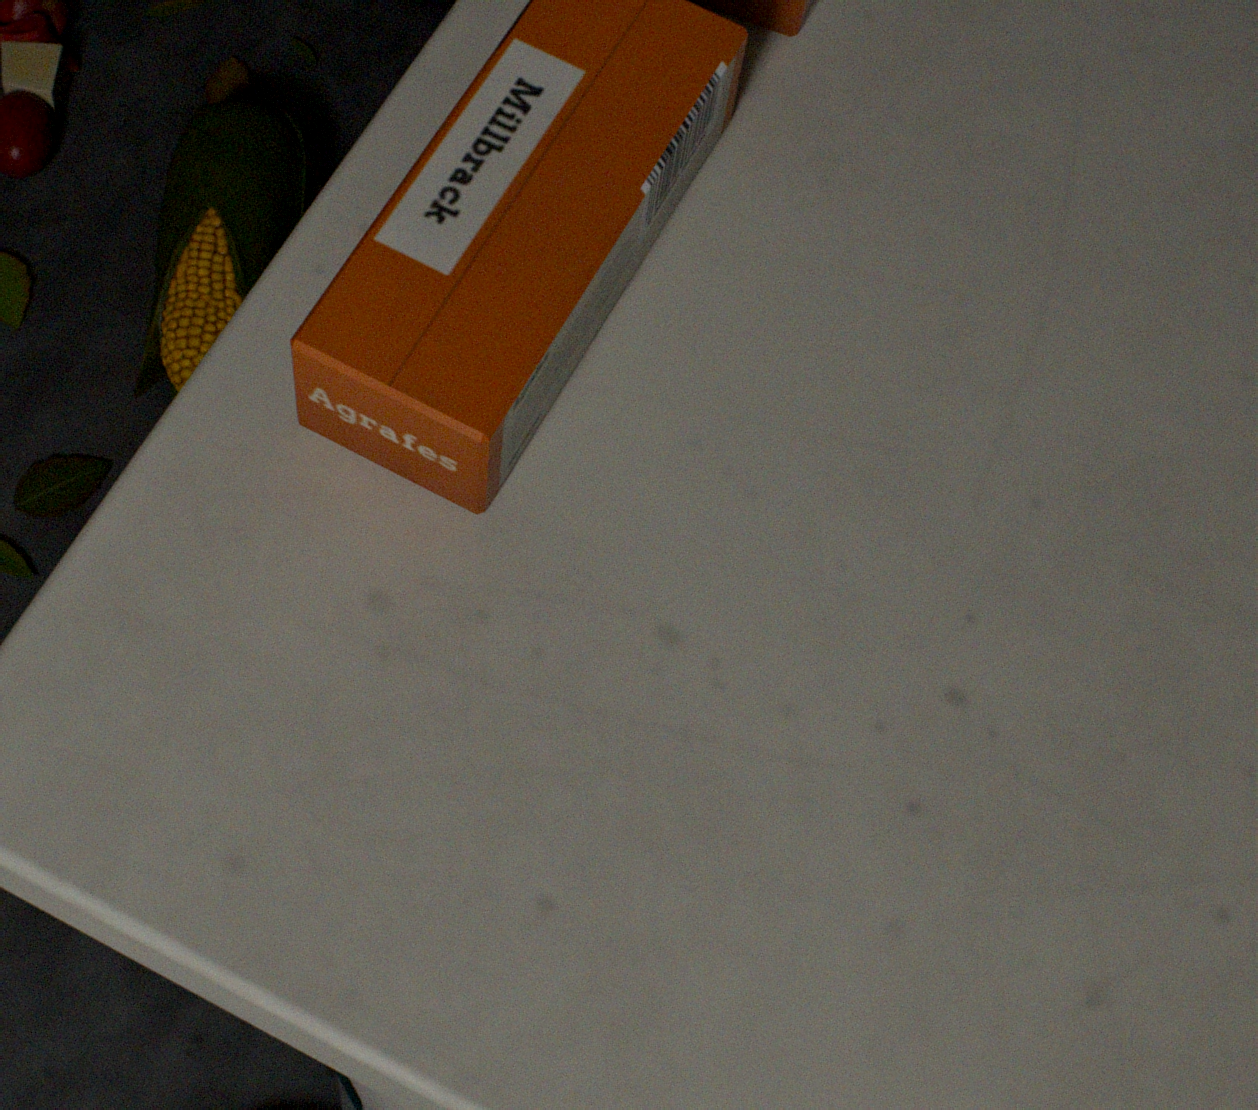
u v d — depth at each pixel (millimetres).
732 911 389
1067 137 469
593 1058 376
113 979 836
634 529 420
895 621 416
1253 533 431
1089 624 419
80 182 988
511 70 427
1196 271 457
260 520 415
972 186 461
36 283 964
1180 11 486
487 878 388
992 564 423
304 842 389
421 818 392
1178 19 485
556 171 418
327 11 1040
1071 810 403
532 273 408
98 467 925
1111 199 463
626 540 419
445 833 391
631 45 432
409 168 452
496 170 417
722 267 447
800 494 426
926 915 392
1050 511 429
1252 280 457
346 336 399
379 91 1023
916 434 434
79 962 838
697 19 436
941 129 467
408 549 415
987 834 400
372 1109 649
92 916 383
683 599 415
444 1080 373
